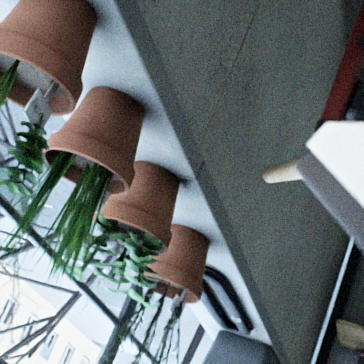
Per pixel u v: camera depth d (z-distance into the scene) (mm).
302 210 1977
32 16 836
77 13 858
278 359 2060
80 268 1137
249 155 1471
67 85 830
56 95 908
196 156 1180
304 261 2141
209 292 1708
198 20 1109
